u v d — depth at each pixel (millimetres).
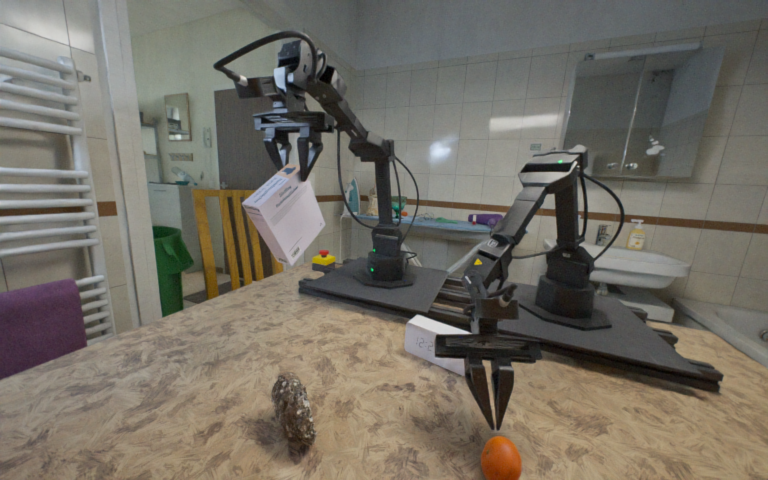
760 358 1066
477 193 1992
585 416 450
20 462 335
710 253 1546
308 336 638
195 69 2946
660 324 794
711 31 1412
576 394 498
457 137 1986
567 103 1648
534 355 393
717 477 362
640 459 381
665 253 1624
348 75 2115
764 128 1392
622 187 1656
